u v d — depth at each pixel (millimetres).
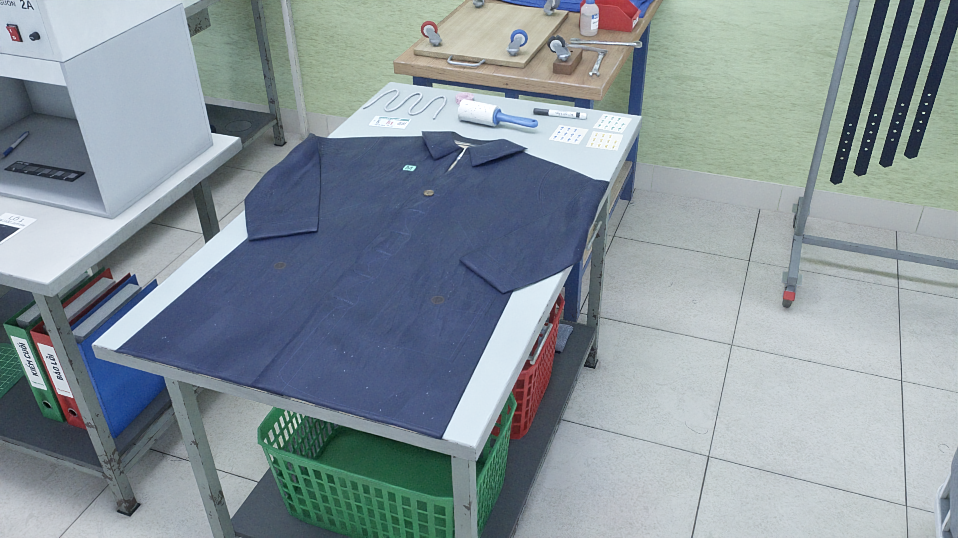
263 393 1428
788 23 2969
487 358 1479
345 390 1414
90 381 1982
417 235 1791
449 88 3595
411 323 1555
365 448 2170
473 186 1958
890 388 2545
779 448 2360
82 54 1708
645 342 2738
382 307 1595
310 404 1393
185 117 2042
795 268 2831
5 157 2105
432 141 2102
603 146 2116
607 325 2812
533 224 1817
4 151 2132
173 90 1983
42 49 1669
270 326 1556
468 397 1401
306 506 1945
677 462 2326
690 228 3281
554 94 2347
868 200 3211
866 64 2622
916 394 2522
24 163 2071
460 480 1515
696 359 2666
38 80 1721
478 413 1371
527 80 2352
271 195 1935
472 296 1618
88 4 1698
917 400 2502
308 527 1978
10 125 2254
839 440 2380
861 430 2409
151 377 2309
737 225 3292
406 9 3463
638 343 2734
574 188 1942
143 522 2197
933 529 2132
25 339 2107
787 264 3074
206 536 2157
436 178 1985
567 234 1758
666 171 3443
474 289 1636
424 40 2549
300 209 1883
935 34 2824
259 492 2065
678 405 2503
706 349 2704
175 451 2394
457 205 1890
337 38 3655
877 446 2359
